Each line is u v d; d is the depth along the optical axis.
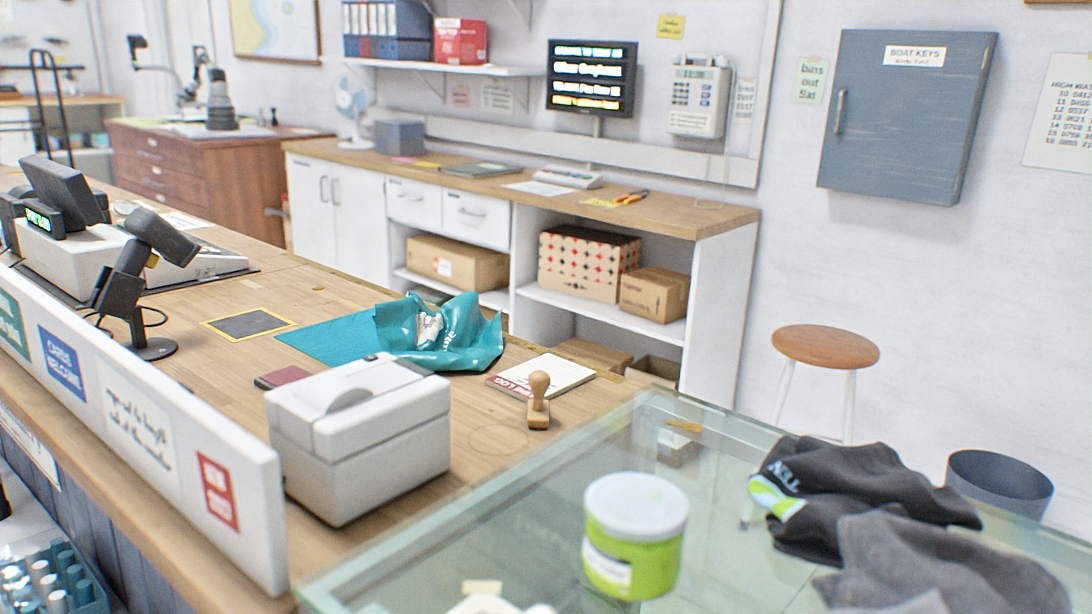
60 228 1.401
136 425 0.830
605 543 0.654
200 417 0.706
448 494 0.858
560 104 2.938
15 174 2.558
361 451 0.783
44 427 0.967
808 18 2.346
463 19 3.072
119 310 1.136
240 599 0.687
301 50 4.172
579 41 2.808
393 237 3.372
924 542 0.707
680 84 2.588
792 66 2.415
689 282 2.620
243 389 1.090
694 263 2.338
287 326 1.329
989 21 2.034
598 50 2.760
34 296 1.001
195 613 0.857
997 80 2.054
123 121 4.272
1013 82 2.031
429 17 3.414
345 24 3.520
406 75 3.670
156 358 1.171
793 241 2.554
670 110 2.642
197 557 0.739
